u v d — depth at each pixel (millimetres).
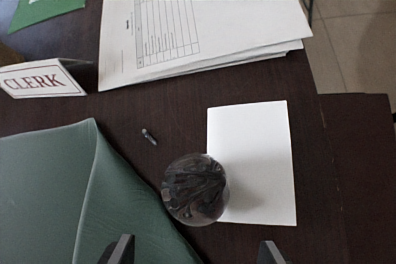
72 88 336
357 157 478
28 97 378
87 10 405
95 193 300
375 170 462
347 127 500
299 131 269
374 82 963
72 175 317
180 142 297
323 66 1035
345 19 1072
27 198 325
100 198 297
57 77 316
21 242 308
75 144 329
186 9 332
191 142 294
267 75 296
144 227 271
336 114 513
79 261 280
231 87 302
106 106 336
